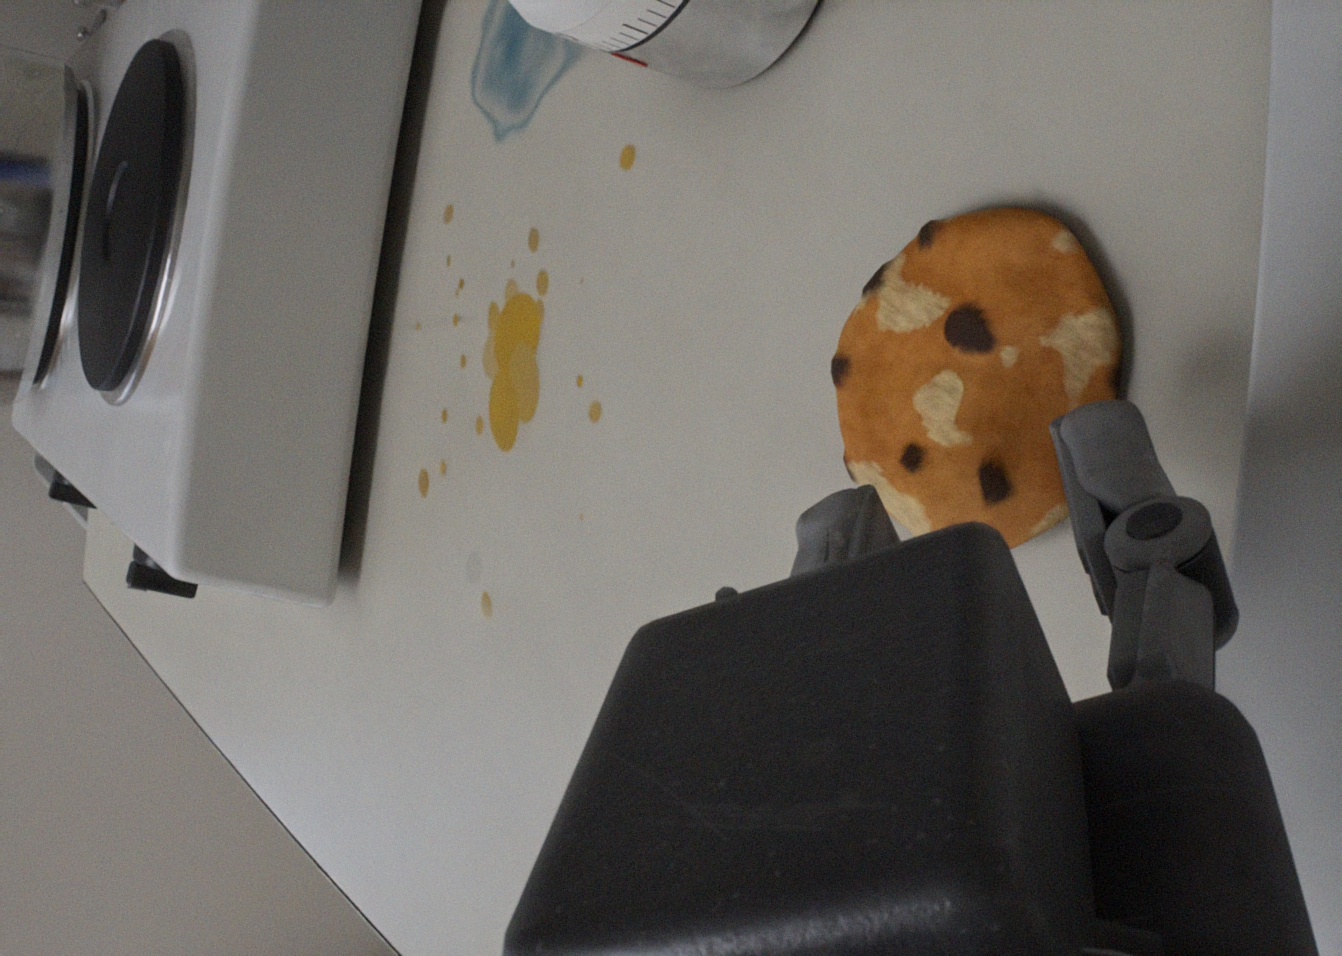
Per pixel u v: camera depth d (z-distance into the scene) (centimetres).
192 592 48.1
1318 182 14.3
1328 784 13.7
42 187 52.5
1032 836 5.6
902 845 5.4
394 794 38.4
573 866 6.6
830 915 5.4
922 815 5.5
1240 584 15.0
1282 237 14.7
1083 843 6.9
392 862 38.3
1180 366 17.7
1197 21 17.5
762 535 25.2
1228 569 15.2
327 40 37.0
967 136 21.4
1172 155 17.9
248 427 37.7
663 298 28.5
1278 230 14.7
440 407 37.4
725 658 7.8
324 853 43.0
